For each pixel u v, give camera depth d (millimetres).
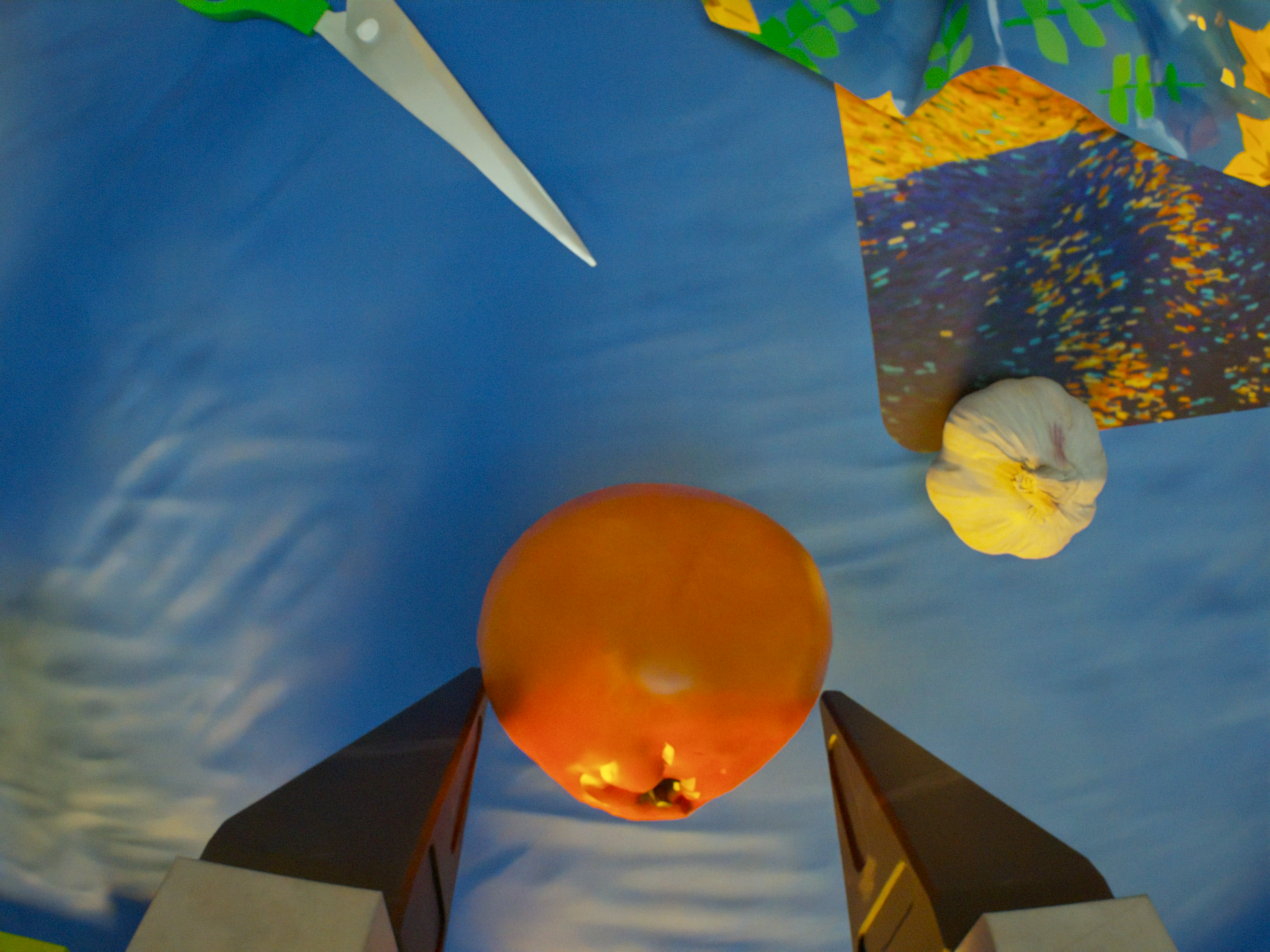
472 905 251
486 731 239
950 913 74
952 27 165
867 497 214
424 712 110
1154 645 209
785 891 236
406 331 223
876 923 91
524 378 221
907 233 201
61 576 254
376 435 229
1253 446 196
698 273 210
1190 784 214
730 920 240
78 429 243
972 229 198
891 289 204
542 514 226
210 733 255
